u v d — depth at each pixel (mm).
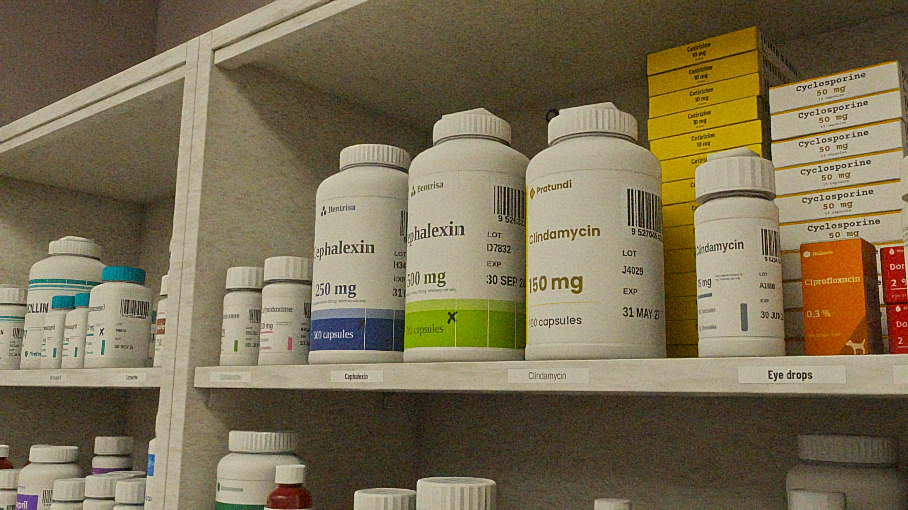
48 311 929
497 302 541
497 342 537
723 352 410
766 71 564
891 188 487
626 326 470
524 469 801
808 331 428
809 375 375
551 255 488
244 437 664
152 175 1162
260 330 685
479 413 846
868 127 499
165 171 1140
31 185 1210
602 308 470
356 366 565
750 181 421
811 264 431
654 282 486
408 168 656
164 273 1273
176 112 899
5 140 1012
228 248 727
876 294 432
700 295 429
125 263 1311
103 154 1064
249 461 654
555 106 841
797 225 518
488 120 579
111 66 1348
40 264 945
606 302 470
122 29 1369
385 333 598
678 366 416
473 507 522
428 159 566
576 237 480
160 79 791
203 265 706
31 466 893
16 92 1226
